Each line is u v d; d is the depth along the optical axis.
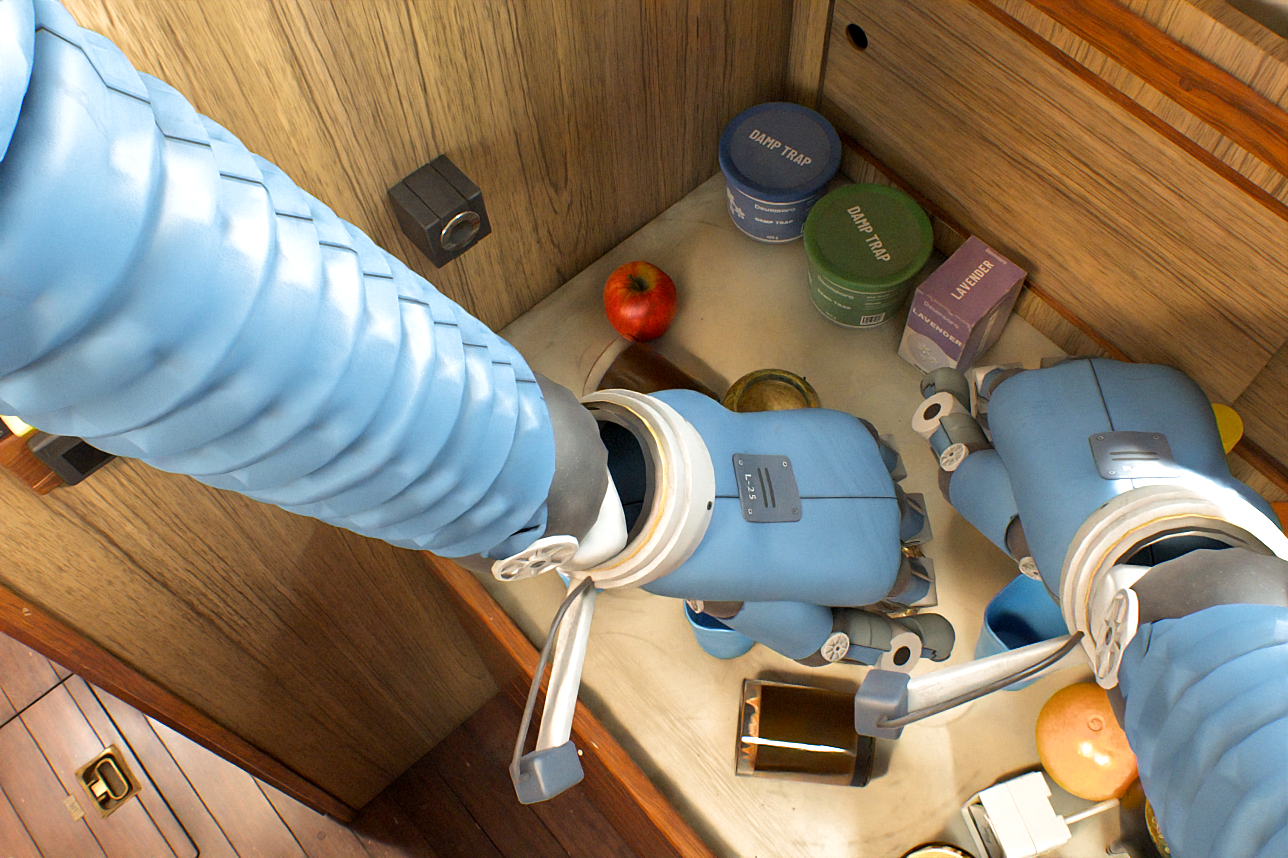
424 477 0.359
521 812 1.696
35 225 0.209
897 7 0.932
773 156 1.039
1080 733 0.808
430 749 1.739
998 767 0.874
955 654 0.914
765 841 0.855
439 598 1.384
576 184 0.990
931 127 0.993
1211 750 0.300
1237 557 0.388
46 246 0.214
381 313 0.315
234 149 0.271
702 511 0.516
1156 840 0.751
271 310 0.274
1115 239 0.904
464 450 0.364
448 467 0.362
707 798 0.869
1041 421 0.570
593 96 0.923
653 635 0.928
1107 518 0.465
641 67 0.941
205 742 1.273
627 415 0.520
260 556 1.047
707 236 1.104
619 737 0.892
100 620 0.946
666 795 0.871
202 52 0.649
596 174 1.001
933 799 0.865
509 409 0.385
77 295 0.224
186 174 0.246
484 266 0.979
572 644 0.511
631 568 0.507
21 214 0.206
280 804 1.710
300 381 0.290
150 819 1.705
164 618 1.009
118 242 0.227
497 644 0.936
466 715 1.747
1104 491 0.512
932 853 0.771
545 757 0.480
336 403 0.307
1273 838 0.252
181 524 0.933
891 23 0.950
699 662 0.917
